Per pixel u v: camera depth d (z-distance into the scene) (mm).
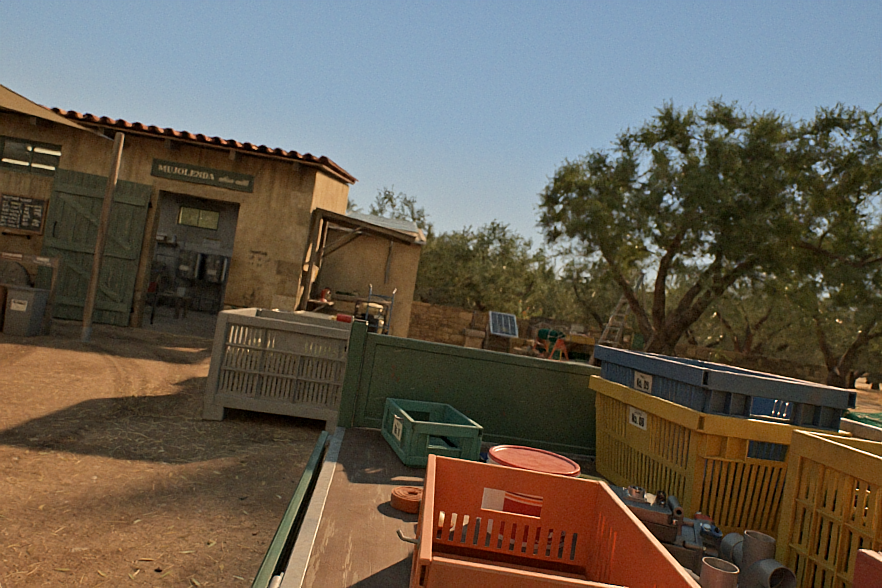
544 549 947
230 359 4011
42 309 6407
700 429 1221
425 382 1818
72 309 8197
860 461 867
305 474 1330
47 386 4208
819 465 945
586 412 1870
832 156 7896
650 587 695
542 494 949
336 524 1030
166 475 2820
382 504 1166
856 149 7781
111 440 3221
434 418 1759
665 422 1373
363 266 11574
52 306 6527
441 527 1055
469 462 953
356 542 969
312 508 1085
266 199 8702
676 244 8752
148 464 2932
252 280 8668
